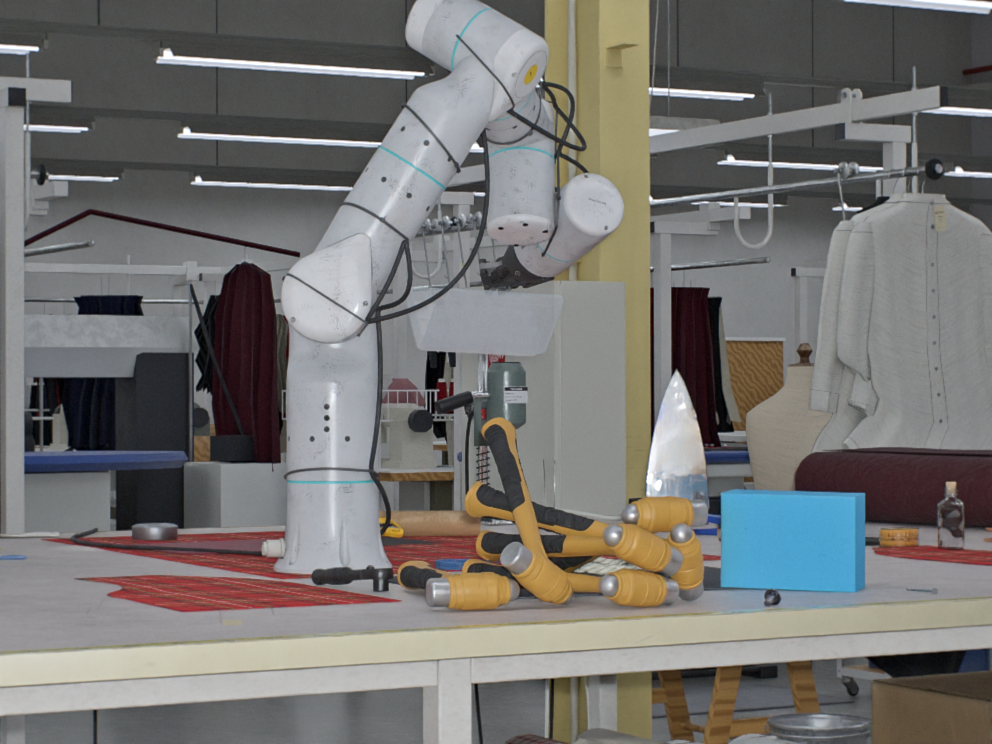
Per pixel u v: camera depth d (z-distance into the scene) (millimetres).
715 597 2886
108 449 14744
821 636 2859
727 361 13636
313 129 16855
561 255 3677
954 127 25475
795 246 24494
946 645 2948
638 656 2739
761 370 15206
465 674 2633
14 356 6405
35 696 2405
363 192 3228
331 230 3236
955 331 6874
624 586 2718
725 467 9530
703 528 4308
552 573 2735
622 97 6702
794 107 24503
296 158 21892
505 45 3232
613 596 2720
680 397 4422
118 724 8427
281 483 9849
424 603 2819
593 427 6497
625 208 6704
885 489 4387
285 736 8122
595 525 2857
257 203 21708
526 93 3287
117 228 21081
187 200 21391
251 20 21696
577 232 3605
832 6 24739
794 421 7269
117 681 2446
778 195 23001
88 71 20968
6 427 6394
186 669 2373
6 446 6393
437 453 22545
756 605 2778
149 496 10030
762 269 24300
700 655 2778
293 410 3293
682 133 8129
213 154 21511
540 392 6505
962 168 19527
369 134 17046
